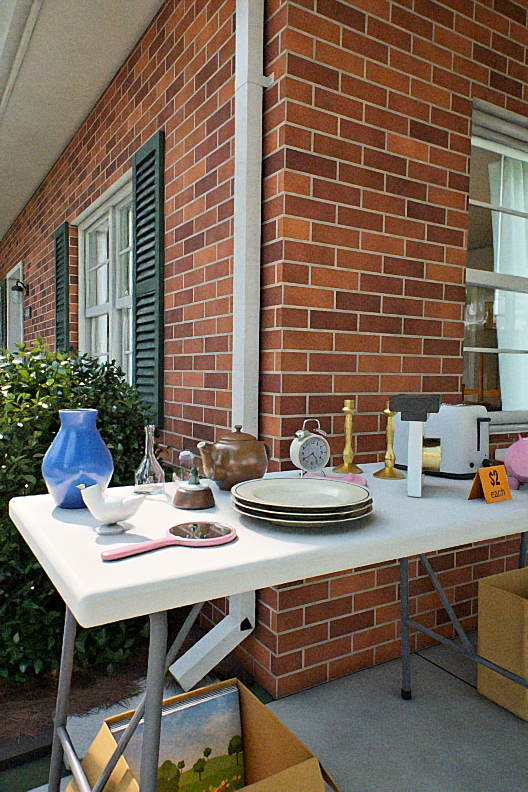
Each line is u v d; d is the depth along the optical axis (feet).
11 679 5.442
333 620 6.155
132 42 9.115
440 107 6.670
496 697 5.792
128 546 2.755
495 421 8.211
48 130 12.478
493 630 5.816
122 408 6.614
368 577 6.399
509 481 4.486
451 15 6.689
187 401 7.619
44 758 4.920
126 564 2.610
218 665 6.204
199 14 7.160
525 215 8.178
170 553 2.772
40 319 16.363
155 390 8.397
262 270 5.941
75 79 10.295
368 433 6.311
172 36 7.896
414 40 6.405
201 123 7.154
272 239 5.769
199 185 7.226
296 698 5.818
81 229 13.265
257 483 3.744
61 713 3.981
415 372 6.656
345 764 4.877
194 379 7.420
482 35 6.983
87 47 9.289
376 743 5.154
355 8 5.952
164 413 8.329
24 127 12.364
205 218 7.089
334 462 6.072
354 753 5.016
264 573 2.699
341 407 6.091
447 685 6.122
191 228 7.450
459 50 6.788
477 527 3.511
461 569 7.229
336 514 3.296
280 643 5.798
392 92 6.272
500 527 3.629
